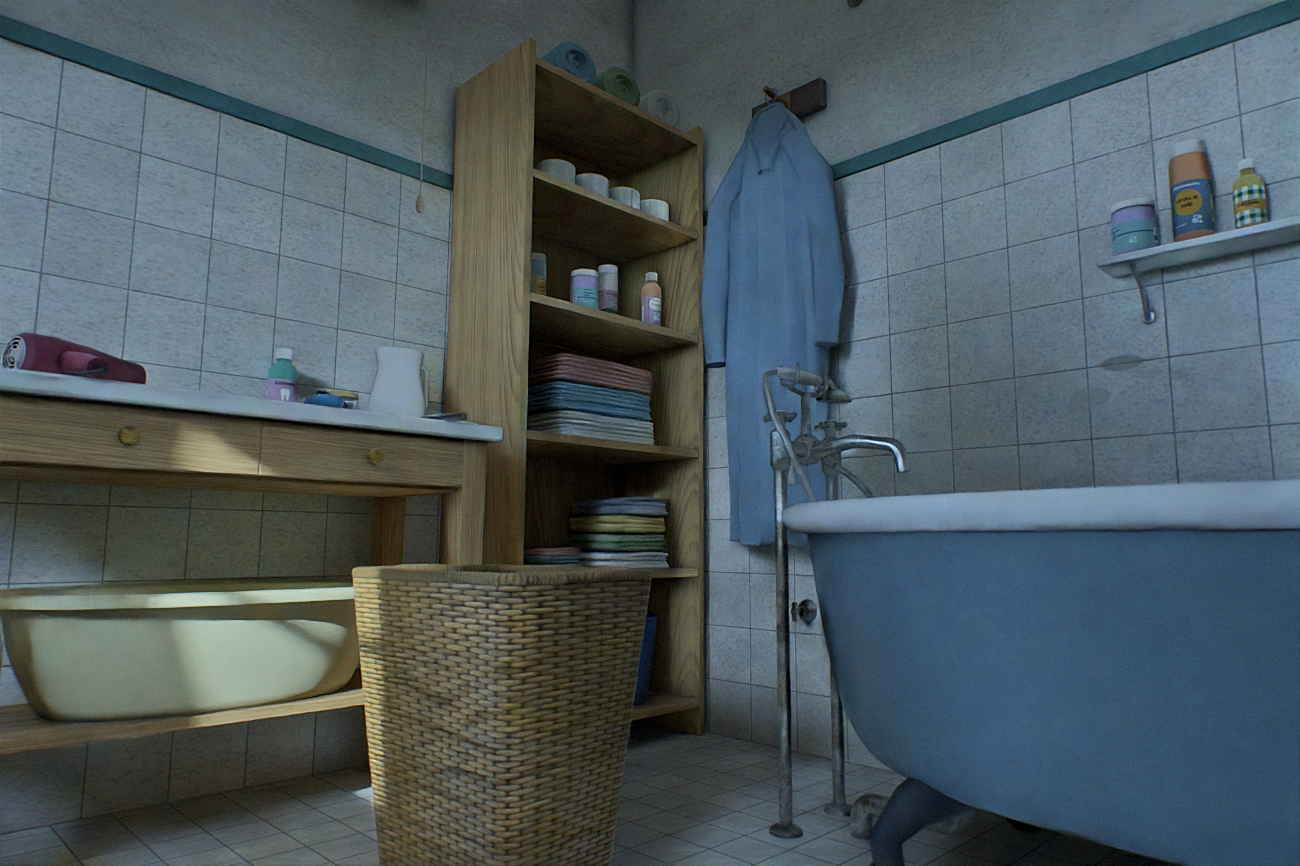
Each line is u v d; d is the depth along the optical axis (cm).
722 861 141.8
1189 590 93.3
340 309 207.6
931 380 200.5
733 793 180.4
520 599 116.0
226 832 154.5
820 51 234.6
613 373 229.6
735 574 236.8
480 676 118.3
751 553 233.6
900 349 207.1
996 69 197.4
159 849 145.9
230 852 144.6
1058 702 103.3
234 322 189.5
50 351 135.0
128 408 135.0
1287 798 86.9
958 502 110.1
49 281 165.5
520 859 116.7
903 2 217.1
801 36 239.9
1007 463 185.8
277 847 147.1
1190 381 162.4
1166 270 167.2
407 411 196.6
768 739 223.6
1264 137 157.6
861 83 223.9
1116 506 95.7
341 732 198.3
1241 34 161.4
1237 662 90.0
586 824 126.5
